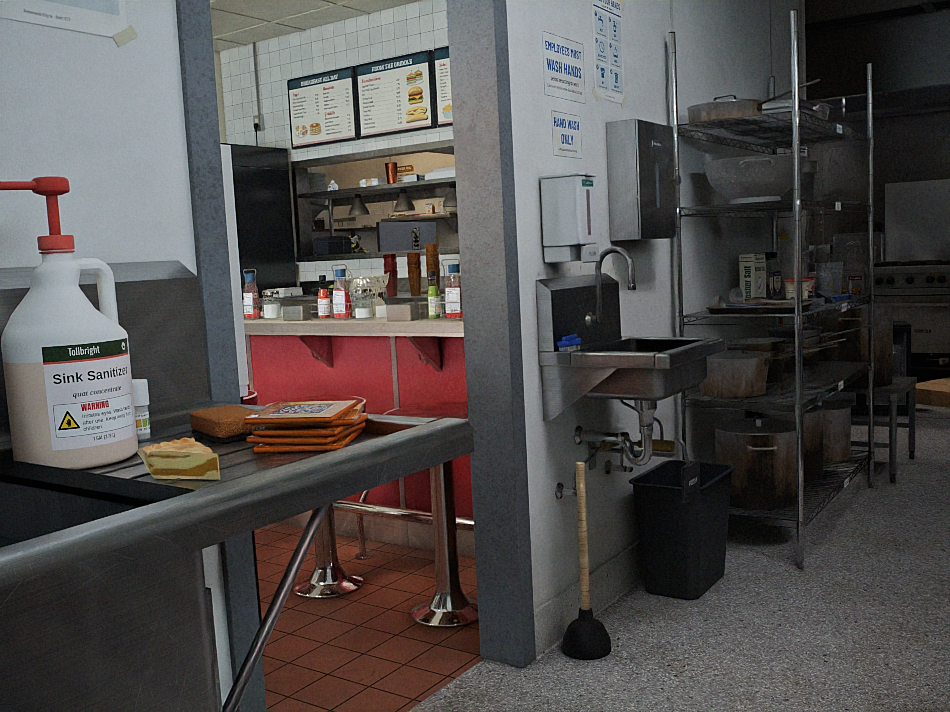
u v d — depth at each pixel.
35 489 1.127
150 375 1.472
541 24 2.554
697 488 2.717
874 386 4.350
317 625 2.911
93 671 0.841
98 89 1.439
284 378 3.917
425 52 5.947
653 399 2.461
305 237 6.867
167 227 1.553
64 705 0.817
